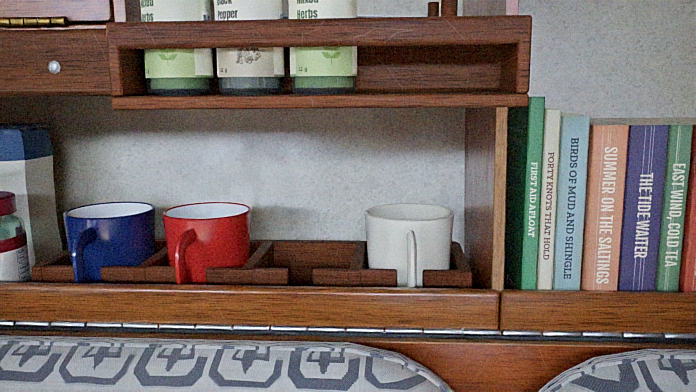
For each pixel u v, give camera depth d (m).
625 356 0.418
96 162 0.728
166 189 0.719
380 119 0.684
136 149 0.722
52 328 0.499
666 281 0.483
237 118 0.704
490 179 0.489
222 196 0.711
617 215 0.471
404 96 0.352
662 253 0.480
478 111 0.561
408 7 0.669
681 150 0.465
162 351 0.435
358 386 0.409
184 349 0.436
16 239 0.535
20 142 0.622
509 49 0.368
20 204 0.629
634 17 0.637
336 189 0.694
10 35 0.418
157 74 0.371
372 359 0.426
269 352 0.431
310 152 0.698
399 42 0.347
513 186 0.521
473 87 0.403
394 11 0.671
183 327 0.487
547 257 0.484
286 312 0.484
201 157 0.714
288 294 0.481
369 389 0.408
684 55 0.632
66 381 0.421
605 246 0.476
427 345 0.463
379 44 0.349
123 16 0.425
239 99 0.359
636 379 0.402
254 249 0.631
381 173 0.688
